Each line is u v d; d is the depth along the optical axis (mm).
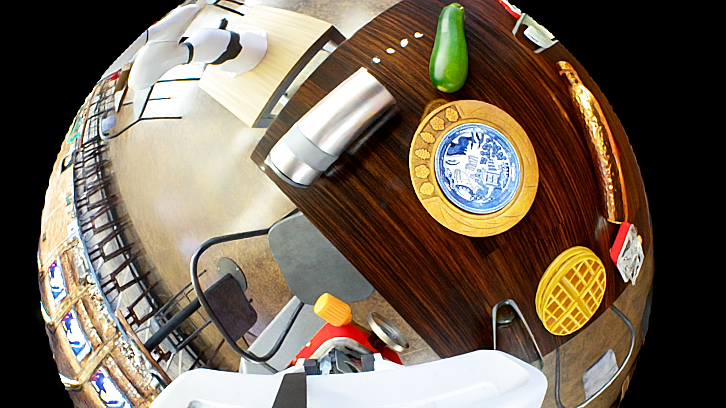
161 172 1579
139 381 3563
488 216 271
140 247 2525
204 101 1100
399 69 232
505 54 150
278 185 389
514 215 252
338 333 179
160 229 1992
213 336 2608
